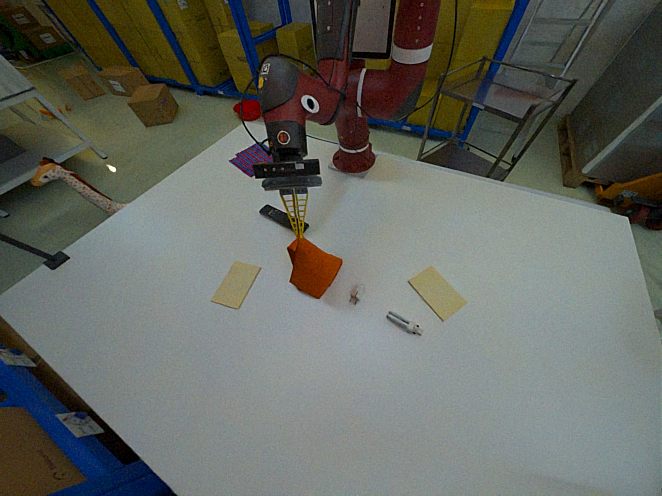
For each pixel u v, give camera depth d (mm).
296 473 463
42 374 861
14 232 2021
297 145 411
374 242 788
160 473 472
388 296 673
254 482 458
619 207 1876
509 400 517
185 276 744
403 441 484
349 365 572
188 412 531
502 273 699
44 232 2005
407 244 777
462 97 1339
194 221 885
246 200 941
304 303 672
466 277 697
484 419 499
